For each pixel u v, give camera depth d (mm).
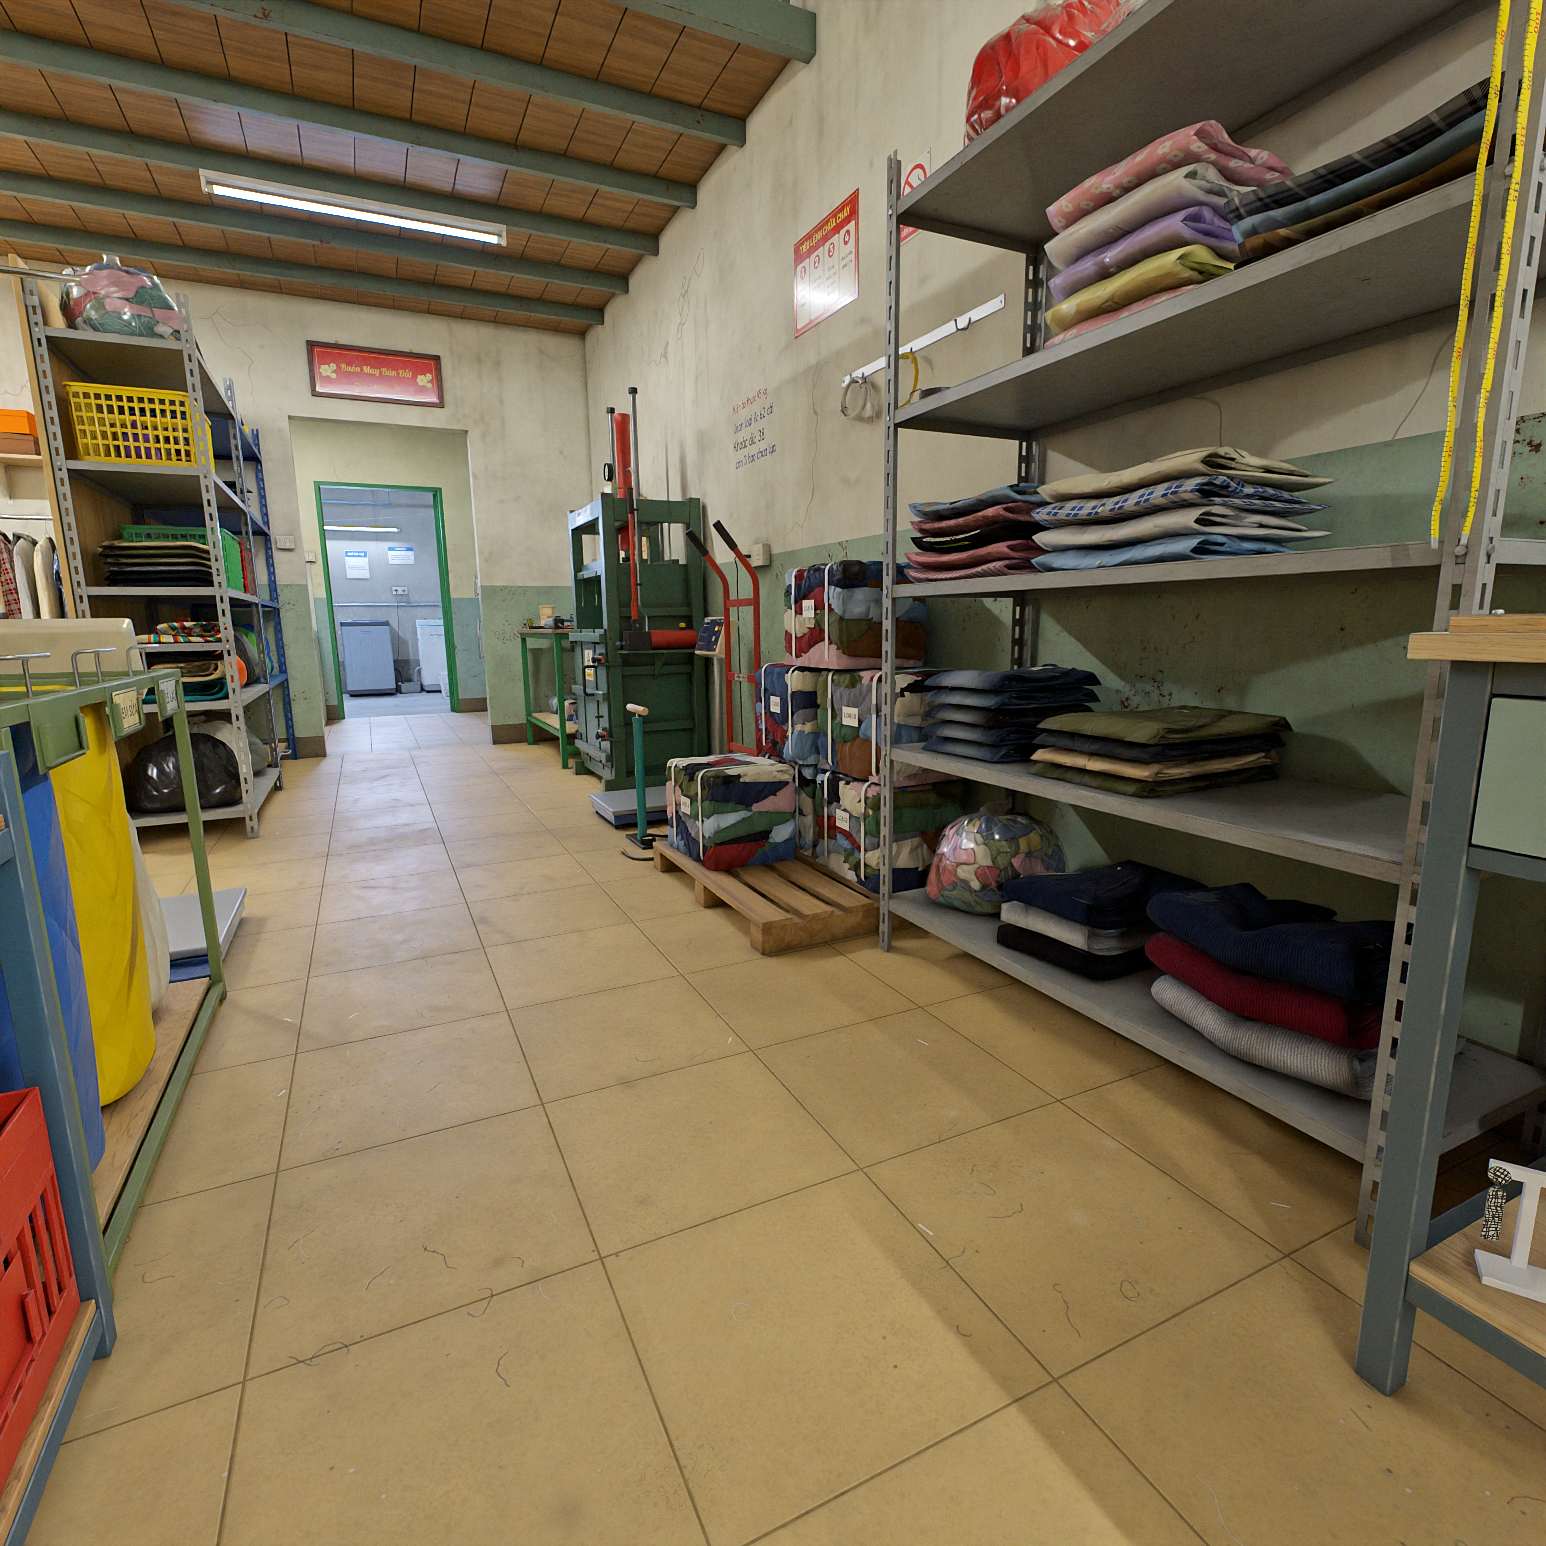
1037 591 2084
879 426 2664
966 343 2262
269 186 3538
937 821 2282
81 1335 889
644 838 3113
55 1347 848
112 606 3403
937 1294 1023
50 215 3961
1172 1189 1205
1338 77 1369
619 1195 1209
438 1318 998
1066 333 1472
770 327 3265
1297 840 1122
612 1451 834
